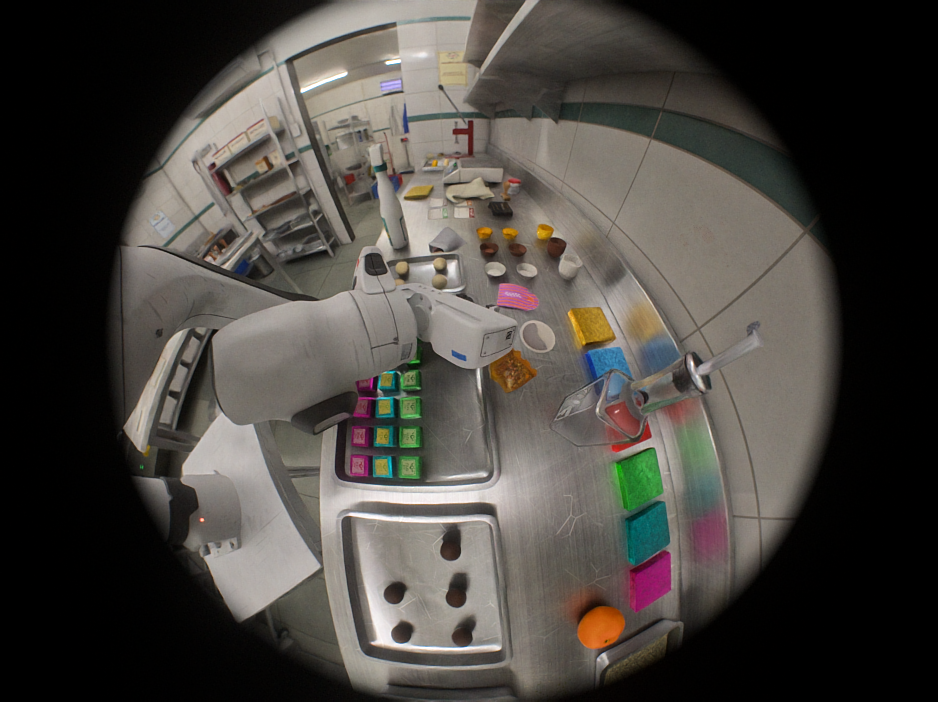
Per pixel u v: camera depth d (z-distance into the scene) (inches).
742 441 4.16
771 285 2.98
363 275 6.21
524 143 26.62
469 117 43.16
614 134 9.37
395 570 5.90
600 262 15.52
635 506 6.96
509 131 31.89
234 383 2.69
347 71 50.92
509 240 20.02
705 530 4.04
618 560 5.72
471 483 8.02
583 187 15.99
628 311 12.96
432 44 20.22
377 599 4.72
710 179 4.39
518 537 7.24
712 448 5.54
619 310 14.00
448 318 7.13
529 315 14.54
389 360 6.37
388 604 4.63
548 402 11.16
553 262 18.18
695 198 5.78
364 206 107.39
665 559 4.63
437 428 10.24
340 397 6.05
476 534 7.29
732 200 3.72
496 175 29.69
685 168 5.53
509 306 14.71
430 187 29.11
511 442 10.00
